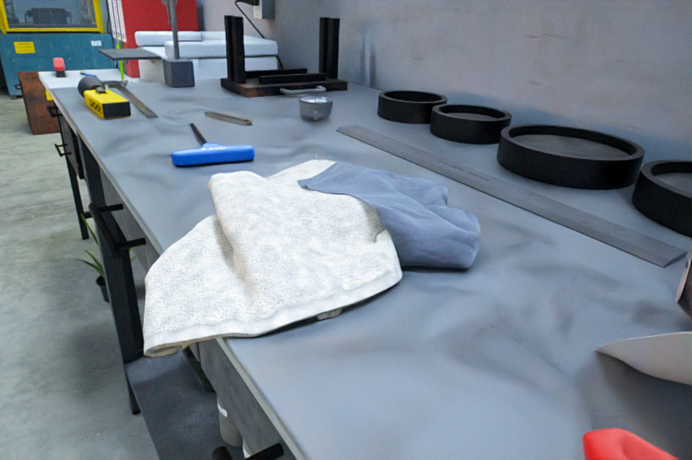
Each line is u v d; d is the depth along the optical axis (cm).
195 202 48.8
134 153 62.4
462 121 72.3
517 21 82.1
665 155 67.5
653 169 54.9
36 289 188.1
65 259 209.6
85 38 505.7
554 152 57.6
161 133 71.6
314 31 133.9
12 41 472.5
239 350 28.9
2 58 473.1
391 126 81.6
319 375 27.3
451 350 29.8
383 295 35.0
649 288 37.4
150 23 187.3
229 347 29.3
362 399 25.8
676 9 62.8
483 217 48.5
